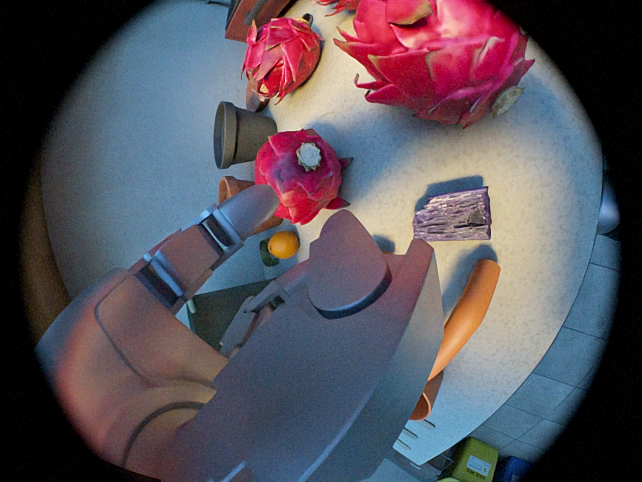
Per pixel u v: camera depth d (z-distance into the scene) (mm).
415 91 64
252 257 474
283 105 243
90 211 187
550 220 59
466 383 122
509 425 478
